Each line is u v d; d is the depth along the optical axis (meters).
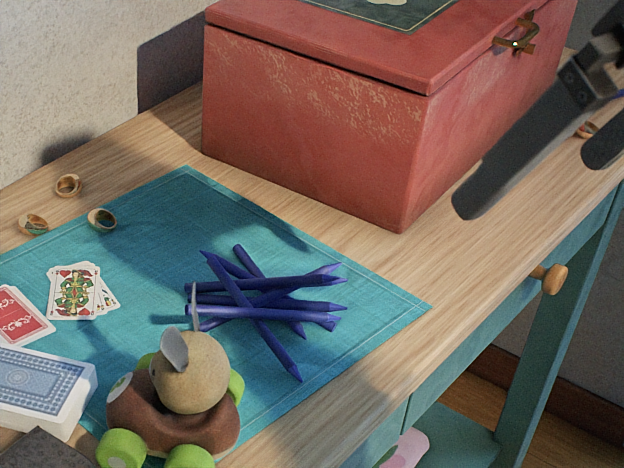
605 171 0.878
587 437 1.662
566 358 1.631
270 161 0.844
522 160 0.423
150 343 0.698
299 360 0.686
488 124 0.861
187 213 0.819
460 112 0.785
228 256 0.775
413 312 0.727
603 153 0.500
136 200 0.832
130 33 0.908
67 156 0.886
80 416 0.643
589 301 1.543
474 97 0.797
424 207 0.818
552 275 0.888
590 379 1.621
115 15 0.881
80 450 0.624
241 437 0.632
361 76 0.742
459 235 0.802
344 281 0.723
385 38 0.757
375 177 0.783
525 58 0.863
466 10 0.797
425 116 0.726
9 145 0.854
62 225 0.804
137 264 0.766
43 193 0.841
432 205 0.834
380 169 0.776
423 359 0.691
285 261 0.771
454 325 0.718
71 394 0.632
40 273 0.756
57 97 0.872
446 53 0.739
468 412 1.703
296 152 0.820
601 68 0.383
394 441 0.823
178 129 0.924
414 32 0.765
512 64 0.841
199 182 0.854
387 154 0.763
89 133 0.929
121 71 0.923
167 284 0.748
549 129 0.404
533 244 0.794
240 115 0.836
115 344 0.696
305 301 0.703
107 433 0.596
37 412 0.622
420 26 0.773
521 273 0.775
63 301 0.729
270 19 0.780
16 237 0.793
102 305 0.727
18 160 0.872
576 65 0.380
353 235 0.801
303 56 0.765
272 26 0.770
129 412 0.596
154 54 0.949
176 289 0.743
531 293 0.958
